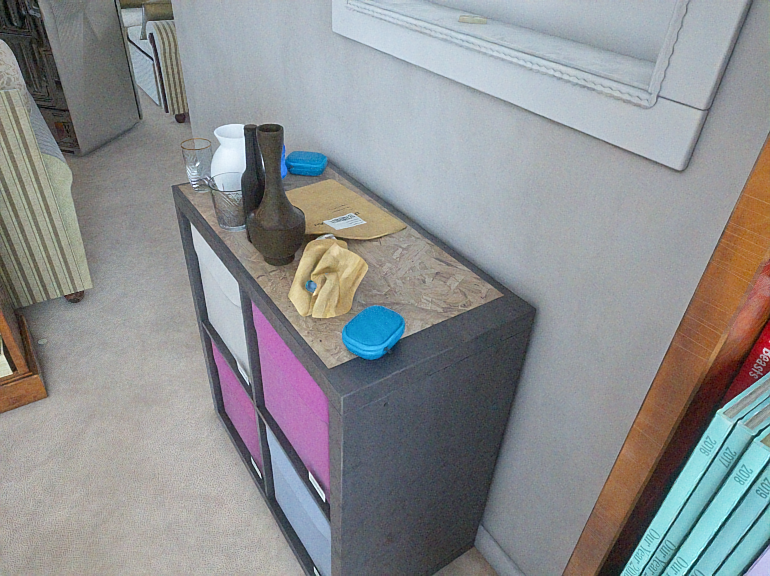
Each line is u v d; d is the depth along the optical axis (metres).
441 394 0.922
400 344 0.866
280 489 1.363
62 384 1.790
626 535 0.456
